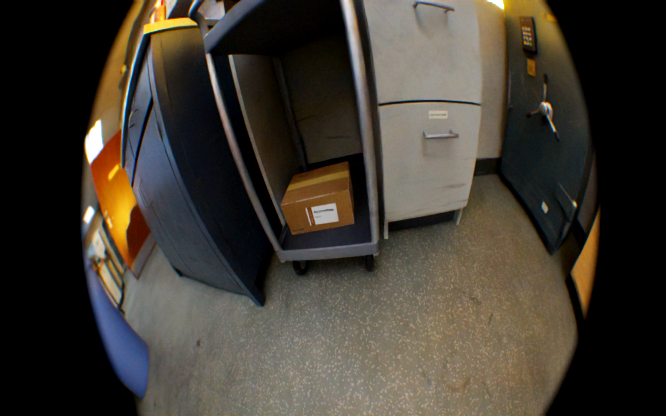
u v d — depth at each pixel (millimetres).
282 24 283
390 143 435
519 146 421
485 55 405
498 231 472
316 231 544
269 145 571
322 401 300
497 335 240
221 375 331
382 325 427
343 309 494
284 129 703
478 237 504
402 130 411
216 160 387
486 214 560
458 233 558
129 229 751
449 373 257
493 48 357
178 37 139
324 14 307
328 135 783
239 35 220
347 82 643
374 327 429
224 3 212
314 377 353
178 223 355
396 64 322
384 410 254
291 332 464
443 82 318
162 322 437
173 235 412
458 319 348
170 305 548
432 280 472
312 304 528
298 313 511
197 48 228
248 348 424
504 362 169
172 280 720
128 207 746
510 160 522
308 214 509
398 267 550
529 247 327
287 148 729
